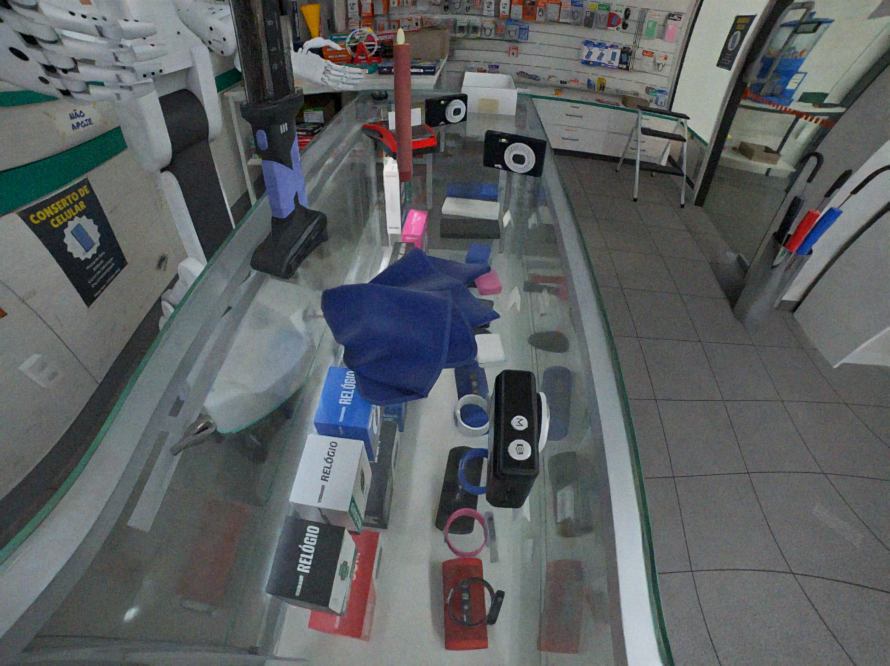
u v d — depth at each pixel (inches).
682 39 104.40
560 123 117.57
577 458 16.58
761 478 48.42
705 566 40.74
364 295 14.26
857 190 51.57
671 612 37.45
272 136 13.98
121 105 27.06
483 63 119.84
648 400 59.66
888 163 52.96
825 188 58.59
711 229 98.10
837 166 56.77
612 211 101.06
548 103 113.66
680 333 69.96
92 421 53.46
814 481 47.60
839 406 56.77
